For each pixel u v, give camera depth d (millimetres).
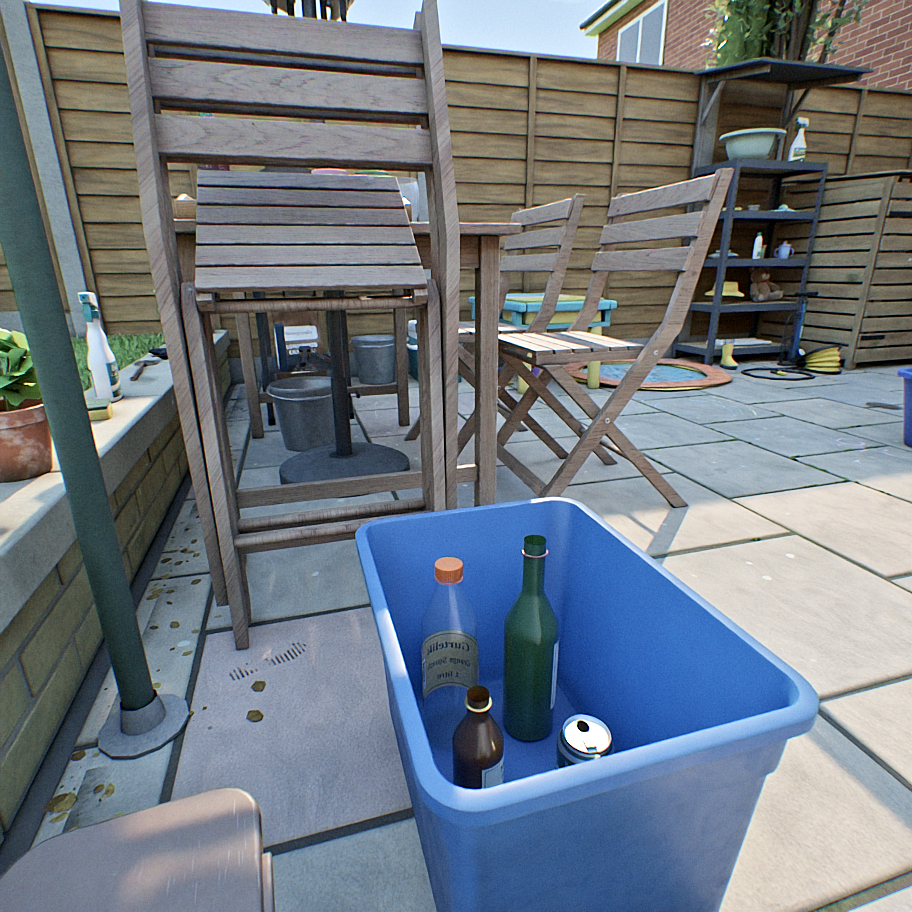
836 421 2351
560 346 1352
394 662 489
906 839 636
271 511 1527
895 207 3184
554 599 864
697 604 571
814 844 632
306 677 904
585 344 1383
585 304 1686
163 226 747
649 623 650
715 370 3360
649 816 440
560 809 398
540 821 396
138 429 1235
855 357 3458
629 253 1489
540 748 757
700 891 508
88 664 924
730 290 3666
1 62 536
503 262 2024
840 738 773
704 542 1329
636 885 473
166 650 969
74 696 862
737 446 2043
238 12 790
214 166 1319
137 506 1254
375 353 3121
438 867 483
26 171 566
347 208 936
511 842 396
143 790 708
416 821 641
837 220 3596
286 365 2357
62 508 817
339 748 769
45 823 666
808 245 3607
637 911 489
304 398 1918
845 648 955
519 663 726
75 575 909
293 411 1959
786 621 1030
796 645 964
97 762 749
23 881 410
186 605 1100
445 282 866
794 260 3614
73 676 858
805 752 752
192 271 1023
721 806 465
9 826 660
